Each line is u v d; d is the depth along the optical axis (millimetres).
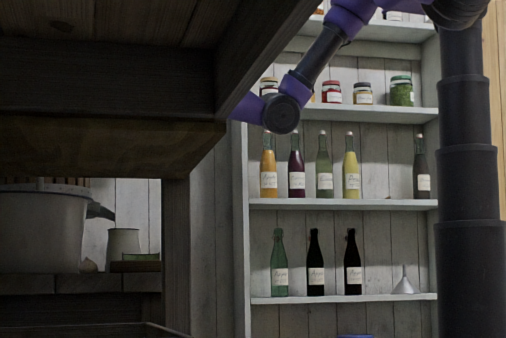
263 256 2810
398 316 2929
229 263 2772
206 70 1079
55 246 1703
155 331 1227
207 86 1077
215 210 2778
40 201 1674
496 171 1736
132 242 2274
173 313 1525
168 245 1536
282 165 2864
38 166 1355
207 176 2783
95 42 1040
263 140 2854
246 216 2607
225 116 1086
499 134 3187
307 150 2897
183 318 1529
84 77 1032
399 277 2946
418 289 2963
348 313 2877
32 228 1668
